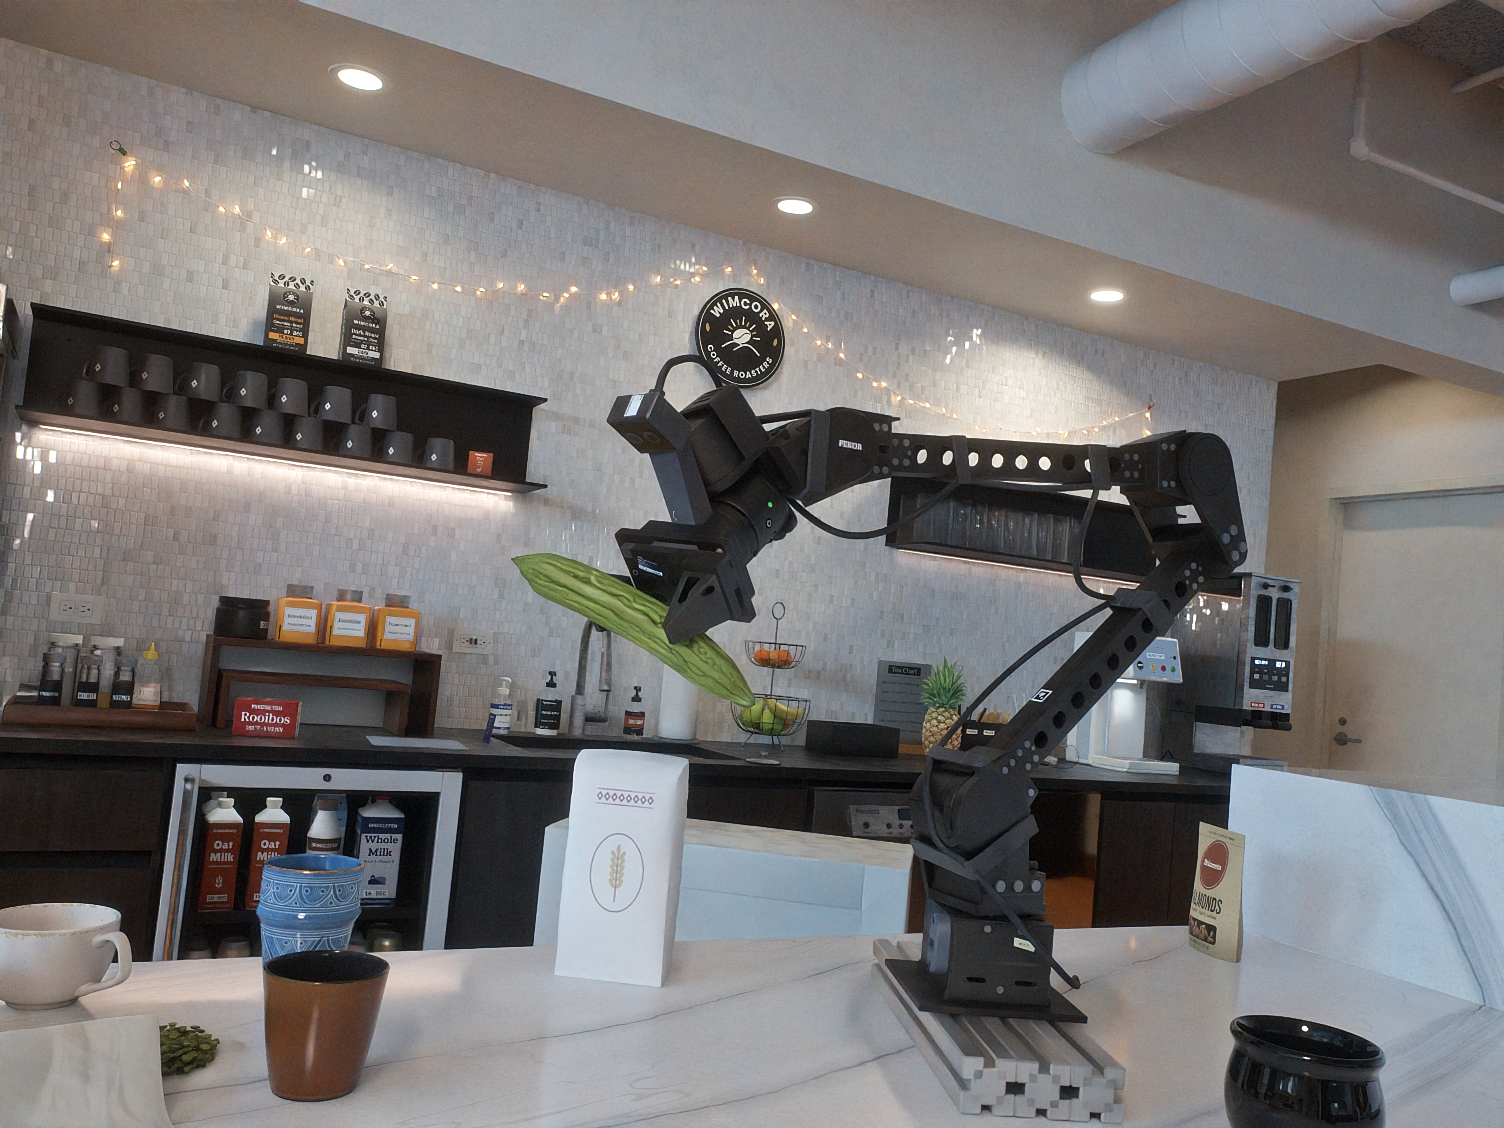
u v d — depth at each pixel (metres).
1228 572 1.146
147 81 3.120
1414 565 5.709
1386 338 4.349
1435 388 5.615
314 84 3.058
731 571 0.829
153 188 3.124
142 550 3.103
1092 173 3.709
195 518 3.160
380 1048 0.895
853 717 4.093
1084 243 3.693
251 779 2.594
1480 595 5.425
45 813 2.437
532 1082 0.854
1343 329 4.287
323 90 3.088
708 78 3.106
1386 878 1.469
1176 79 3.309
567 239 3.637
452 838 2.791
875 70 3.344
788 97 3.215
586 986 1.095
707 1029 1.005
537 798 2.906
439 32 2.789
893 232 3.714
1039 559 4.191
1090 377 4.598
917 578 4.221
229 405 3.052
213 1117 0.753
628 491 3.721
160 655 3.120
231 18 2.759
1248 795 1.653
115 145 3.084
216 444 3.094
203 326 3.174
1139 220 3.798
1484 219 4.611
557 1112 0.805
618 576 0.897
